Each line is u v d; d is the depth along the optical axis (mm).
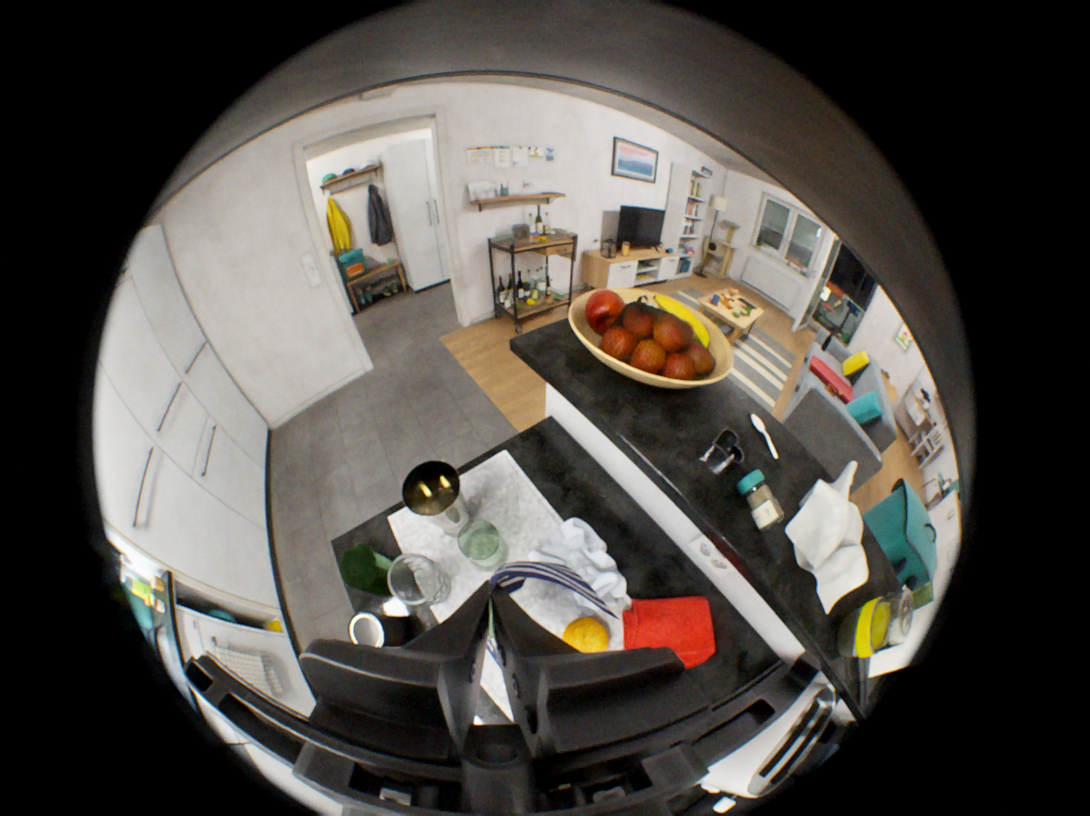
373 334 2592
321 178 1615
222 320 947
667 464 326
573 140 1607
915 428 1333
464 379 2059
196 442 678
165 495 339
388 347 2400
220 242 611
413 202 2263
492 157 1466
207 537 548
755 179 2393
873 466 838
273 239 937
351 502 1404
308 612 935
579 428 561
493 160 1491
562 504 504
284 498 1368
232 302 949
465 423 1788
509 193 1798
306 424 1797
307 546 1188
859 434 937
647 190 2457
